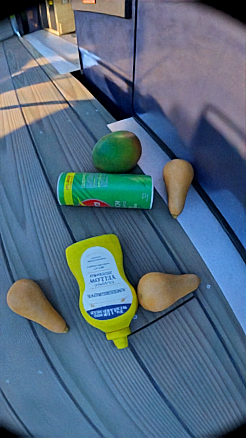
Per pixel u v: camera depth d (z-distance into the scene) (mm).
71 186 380
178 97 341
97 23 389
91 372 305
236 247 397
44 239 406
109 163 384
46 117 560
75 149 499
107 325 292
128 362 314
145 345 327
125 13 270
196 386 287
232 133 275
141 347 326
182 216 424
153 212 430
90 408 272
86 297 316
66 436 236
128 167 412
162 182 457
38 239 406
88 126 535
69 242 404
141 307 356
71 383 294
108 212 430
